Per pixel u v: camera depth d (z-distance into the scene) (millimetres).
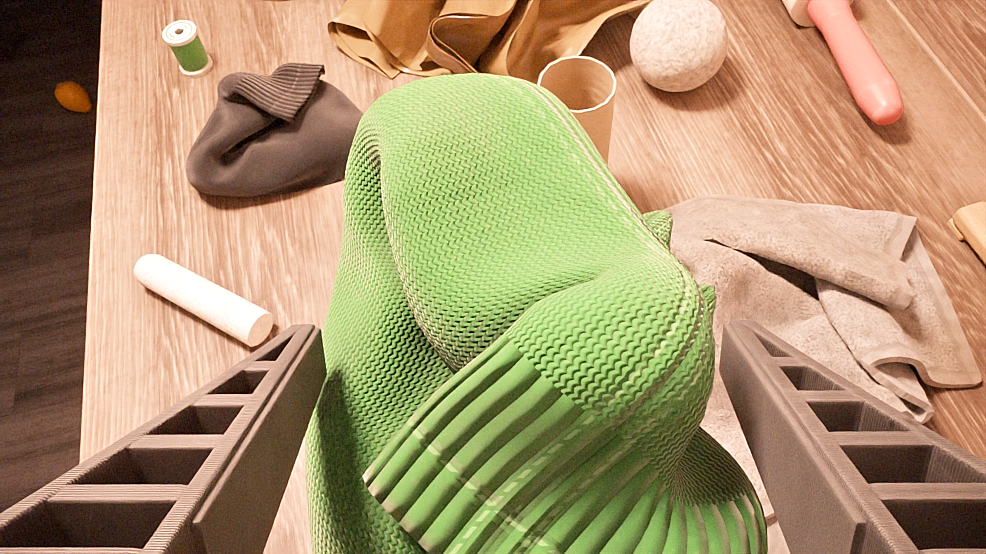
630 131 531
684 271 107
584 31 535
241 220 511
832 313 416
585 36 531
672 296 101
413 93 128
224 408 104
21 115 1869
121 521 84
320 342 130
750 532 109
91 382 453
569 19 588
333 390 134
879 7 582
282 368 114
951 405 414
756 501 113
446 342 116
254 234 504
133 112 571
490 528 113
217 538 85
